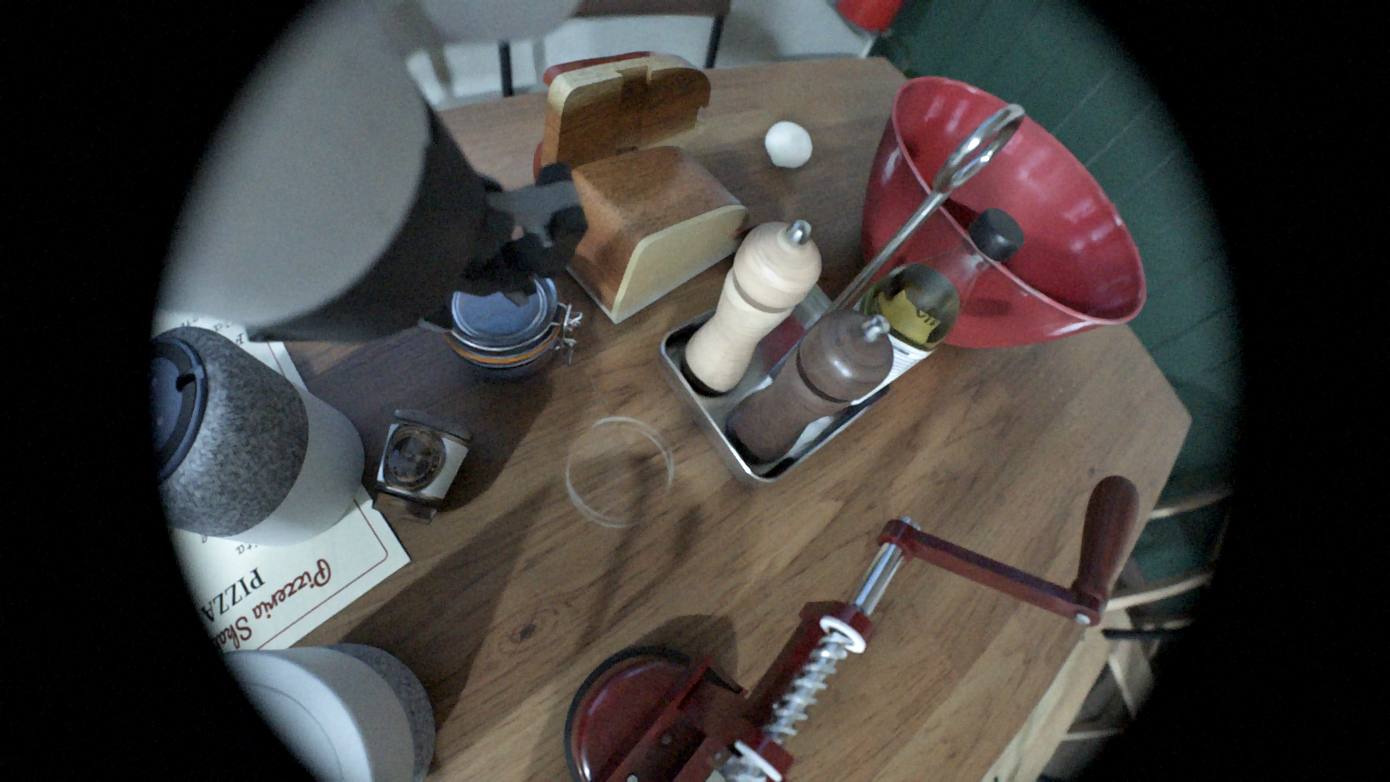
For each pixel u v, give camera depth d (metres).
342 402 0.303
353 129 0.069
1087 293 0.430
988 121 0.178
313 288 0.084
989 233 0.243
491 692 0.260
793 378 0.275
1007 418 0.465
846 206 0.535
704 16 0.990
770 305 0.272
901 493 0.393
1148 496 0.483
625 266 0.332
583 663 0.280
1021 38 1.031
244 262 0.065
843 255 0.498
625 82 0.303
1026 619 0.374
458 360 0.339
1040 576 0.396
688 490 0.345
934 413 0.440
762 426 0.327
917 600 0.356
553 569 0.298
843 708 0.308
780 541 0.347
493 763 0.244
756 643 0.312
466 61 0.792
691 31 1.009
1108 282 0.414
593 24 0.869
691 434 0.364
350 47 0.064
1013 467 0.440
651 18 0.926
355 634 0.251
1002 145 0.208
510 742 0.251
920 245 0.358
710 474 0.354
